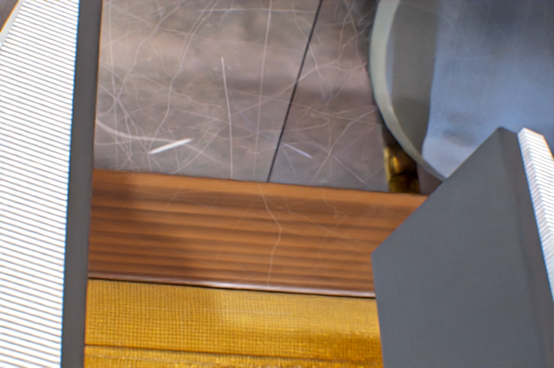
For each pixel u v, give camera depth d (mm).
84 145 74
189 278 509
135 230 518
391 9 967
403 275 103
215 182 542
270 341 491
